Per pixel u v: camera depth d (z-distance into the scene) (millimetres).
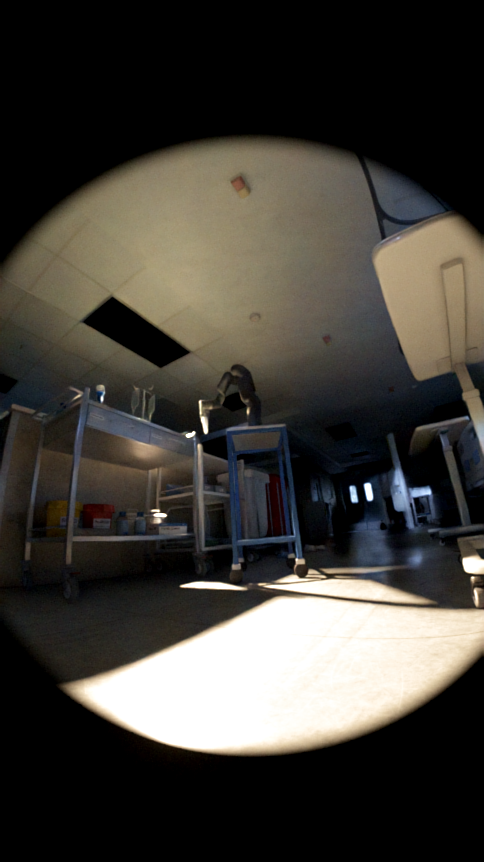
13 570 1218
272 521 3019
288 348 3347
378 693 299
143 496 2087
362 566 1446
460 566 1018
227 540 2116
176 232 1882
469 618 477
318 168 1497
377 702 278
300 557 1329
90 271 2230
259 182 1588
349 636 516
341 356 3580
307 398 4660
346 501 10797
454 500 8544
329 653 449
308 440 7292
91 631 624
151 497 2152
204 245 2011
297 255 2157
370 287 2507
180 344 3324
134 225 1781
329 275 2365
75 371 3603
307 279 2399
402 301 831
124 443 1477
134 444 1504
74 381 3824
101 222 1709
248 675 397
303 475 8704
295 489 8728
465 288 768
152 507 2137
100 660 451
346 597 835
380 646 446
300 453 7922
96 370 3643
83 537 1088
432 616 543
